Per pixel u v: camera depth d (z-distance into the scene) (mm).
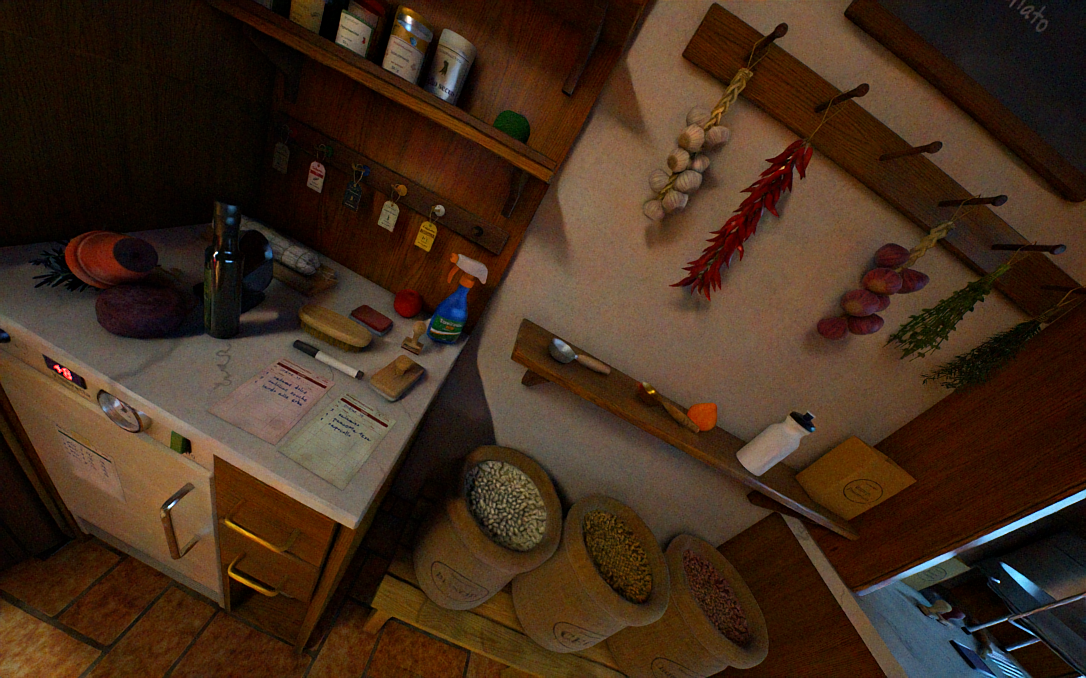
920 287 551
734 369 811
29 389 440
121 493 538
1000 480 592
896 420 789
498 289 831
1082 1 413
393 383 565
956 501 636
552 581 805
